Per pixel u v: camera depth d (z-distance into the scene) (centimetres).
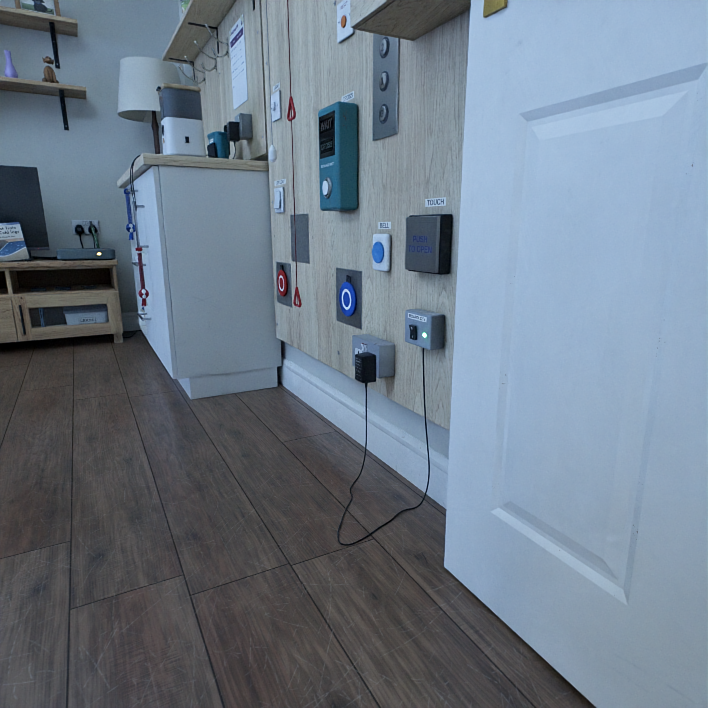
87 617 89.1
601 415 65.3
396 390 129.8
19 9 263.6
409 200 115.3
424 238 105.9
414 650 81.7
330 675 77.2
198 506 123.9
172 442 161.0
